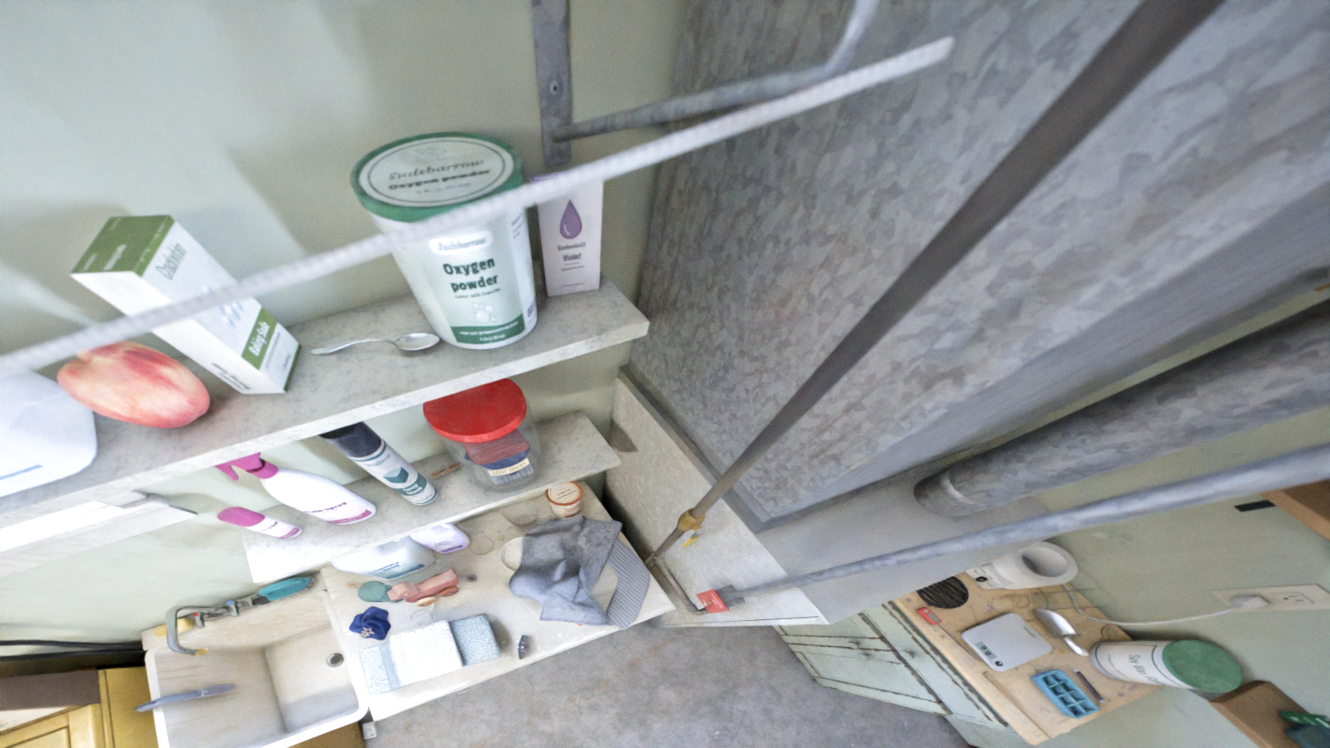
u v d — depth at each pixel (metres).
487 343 0.360
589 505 1.028
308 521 0.664
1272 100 0.125
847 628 1.196
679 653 1.726
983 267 0.204
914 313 0.242
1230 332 0.589
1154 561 0.797
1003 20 0.160
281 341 0.353
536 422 0.722
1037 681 0.856
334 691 1.222
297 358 0.372
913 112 0.196
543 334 0.373
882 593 0.503
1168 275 0.158
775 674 1.678
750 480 0.495
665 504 0.780
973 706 0.910
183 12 0.212
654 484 0.774
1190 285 0.173
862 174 0.228
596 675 1.705
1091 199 0.164
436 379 0.357
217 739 0.988
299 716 1.198
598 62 0.289
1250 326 0.572
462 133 0.272
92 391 0.278
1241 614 0.731
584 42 0.277
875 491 0.557
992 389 0.235
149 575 0.753
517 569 0.941
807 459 0.389
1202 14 0.098
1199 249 0.149
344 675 1.238
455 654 0.821
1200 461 0.678
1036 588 0.941
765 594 0.604
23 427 0.292
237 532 0.718
